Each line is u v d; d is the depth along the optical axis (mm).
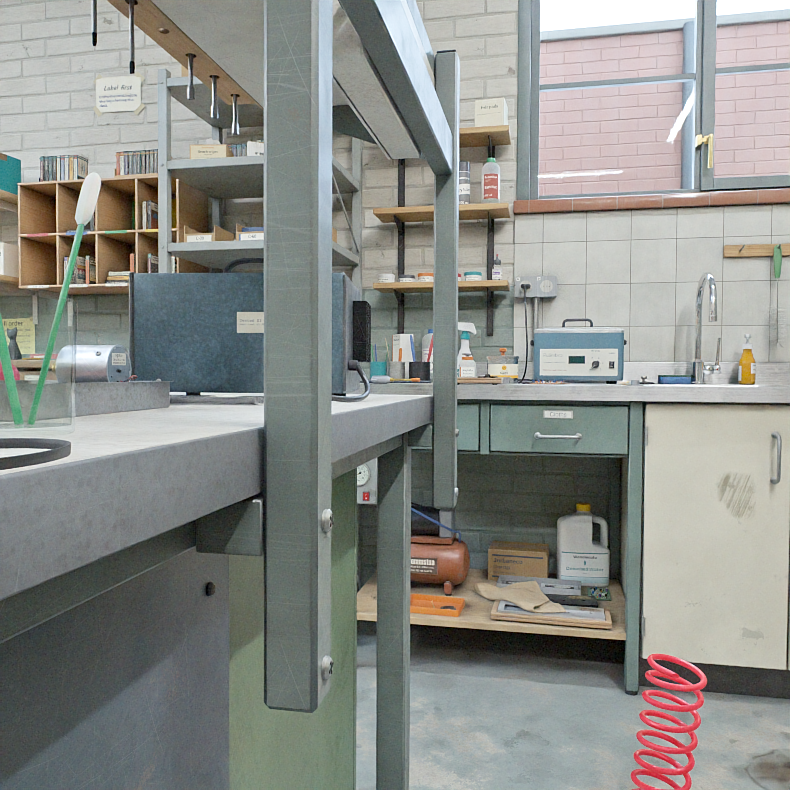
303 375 371
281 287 372
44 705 298
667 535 1940
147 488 274
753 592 1900
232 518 381
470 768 1604
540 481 2597
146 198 2687
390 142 805
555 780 1558
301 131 367
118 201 2793
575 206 2515
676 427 1928
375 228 2698
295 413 372
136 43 2872
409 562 985
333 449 517
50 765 302
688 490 1926
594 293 2531
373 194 2692
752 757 1656
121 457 257
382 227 2692
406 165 2667
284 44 368
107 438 312
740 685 1979
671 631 1945
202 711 438
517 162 2577
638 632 1963
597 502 2558
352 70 614
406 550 963
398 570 959
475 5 2597
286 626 376
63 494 226
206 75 901
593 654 2262
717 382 2449
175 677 405
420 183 2656
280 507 375
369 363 2714
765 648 1898
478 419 2033
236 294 764
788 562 1882
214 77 903
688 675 2006
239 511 380
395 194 2675
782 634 1889
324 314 382
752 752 1678
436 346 951
